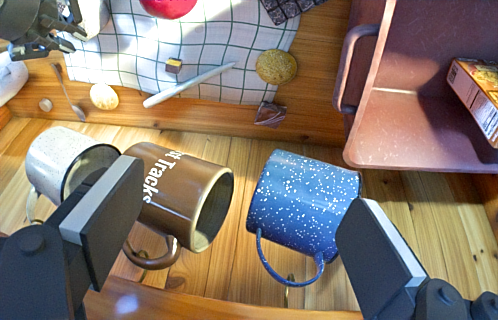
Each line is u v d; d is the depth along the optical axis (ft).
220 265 1.331
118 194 0.196
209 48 1.474
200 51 1.497
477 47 1.073
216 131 2.011
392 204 1.556
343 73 0.832
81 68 1.705
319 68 1.458
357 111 0.911
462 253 1.246
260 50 1.435
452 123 1.229
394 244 0.191
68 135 0.748
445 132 1.193
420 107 1.334
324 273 1.277
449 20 1.027
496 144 0.856
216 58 1.519
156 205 0.618
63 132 0.761
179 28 1.396
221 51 1.476
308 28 1.285
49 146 0.697
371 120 1.300
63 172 0.639
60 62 1.683
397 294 0.166
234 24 1.335
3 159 1.860
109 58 1.613
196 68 1.592
